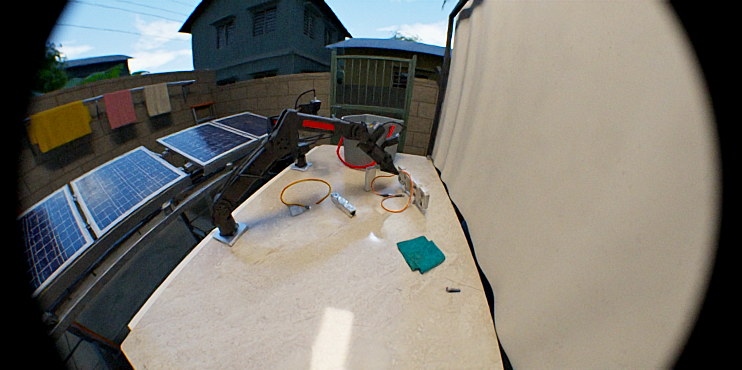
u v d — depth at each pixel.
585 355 0.072
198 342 0.182
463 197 0.645
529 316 0.196
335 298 0.343
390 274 0.409
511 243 0.327
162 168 0.590
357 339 0.268
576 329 0.105
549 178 0.238
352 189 0.756
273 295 0.324
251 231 0.483
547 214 0.239
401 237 0.526
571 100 0.170
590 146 0.147
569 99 0.174
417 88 1.863
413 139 2.207
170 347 0.143
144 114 1.091
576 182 0.177
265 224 0.519
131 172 0.454
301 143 0.830
